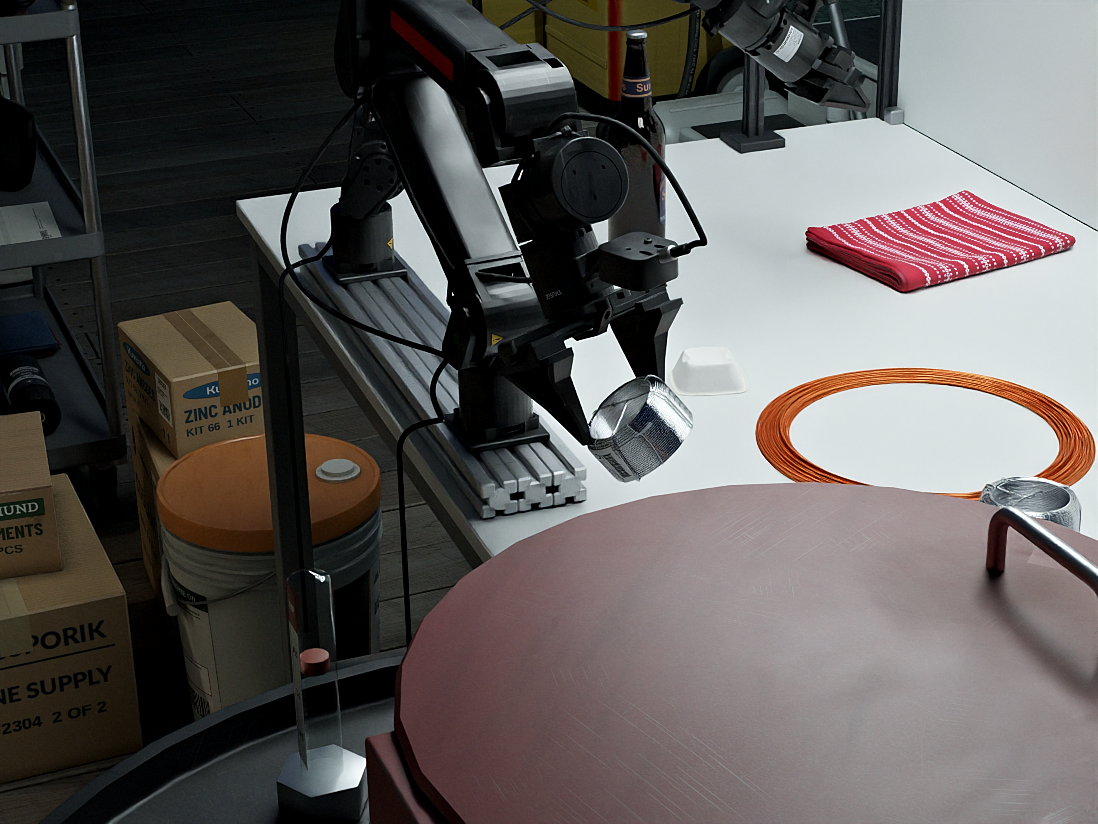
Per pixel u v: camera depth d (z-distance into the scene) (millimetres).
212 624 2822
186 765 1114
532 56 1618
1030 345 2006
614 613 868
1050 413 1857
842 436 1832
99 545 2961
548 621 867
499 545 1663
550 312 1606
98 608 2832
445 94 1789
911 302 2111
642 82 2148
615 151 1543
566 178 1526
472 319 1693
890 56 2633
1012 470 1767
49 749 2883
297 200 2427
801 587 879
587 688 817
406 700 822
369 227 2090
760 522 944
